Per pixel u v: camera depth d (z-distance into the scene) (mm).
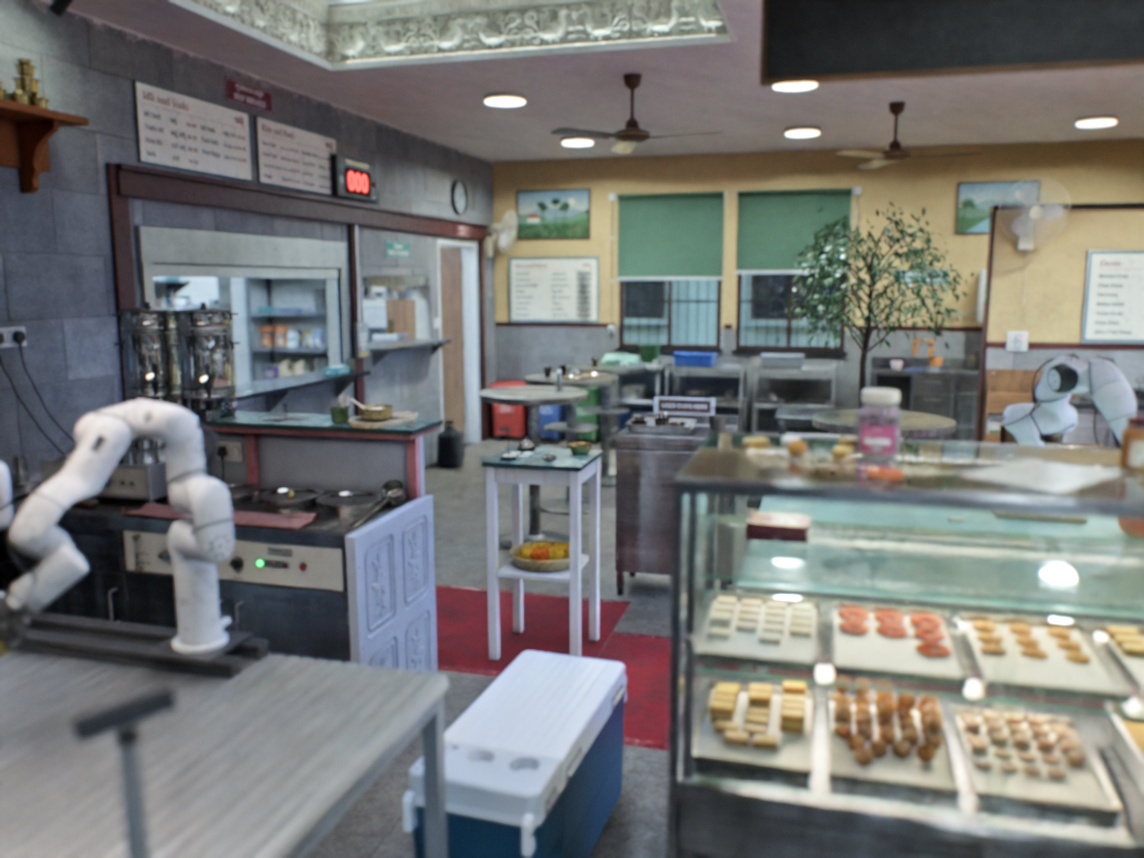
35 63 4177
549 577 3995
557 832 2356
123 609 3409
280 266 6136
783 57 2191
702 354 9498
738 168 9293
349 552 3103
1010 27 2054
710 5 5043
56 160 4318
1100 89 6211
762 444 2198
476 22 5398
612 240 9713
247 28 4790
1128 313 6378
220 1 4634
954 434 8694
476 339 9701
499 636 4137
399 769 3210
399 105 6792
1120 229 6329
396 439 3577
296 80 5941
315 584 3171
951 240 8867
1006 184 8648
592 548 4279
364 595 3170
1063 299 6491
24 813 1593
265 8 5002
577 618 3984
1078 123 7310
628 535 4885
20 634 1827
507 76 5854
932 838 1841
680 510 1852
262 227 5935
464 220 9238
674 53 5274
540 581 5247
